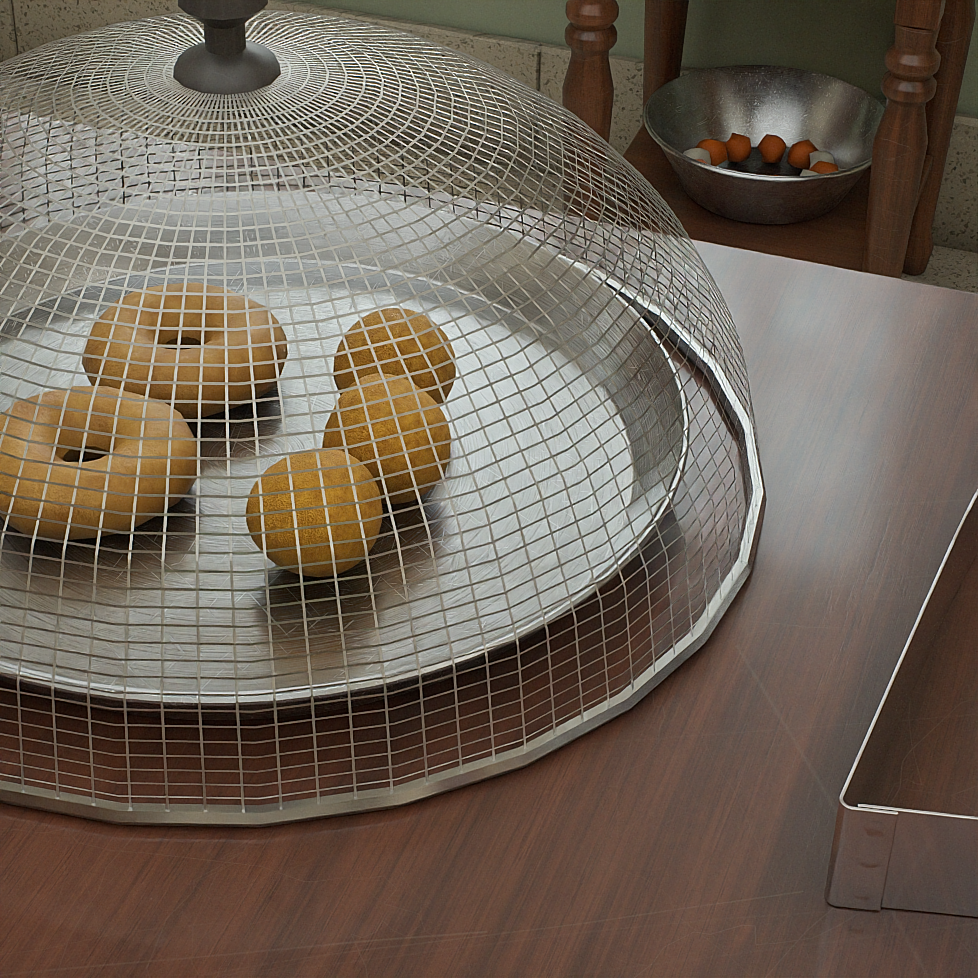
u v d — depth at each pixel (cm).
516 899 55.2
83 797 57.1
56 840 56.6
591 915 54.8
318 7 245.4
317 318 77.0
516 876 55.8
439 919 54.6
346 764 59.1
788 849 56.8
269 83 61.4
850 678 62.3
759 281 80.3
